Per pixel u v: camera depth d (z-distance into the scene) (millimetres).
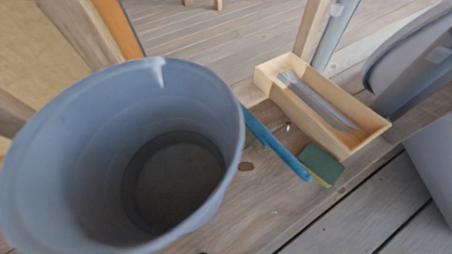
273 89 542
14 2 307
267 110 559
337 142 414
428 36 453
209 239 374
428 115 387
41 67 383
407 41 491
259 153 479
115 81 304
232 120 259
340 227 547
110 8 372
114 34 408
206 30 1217
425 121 396
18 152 218
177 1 1496
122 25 404
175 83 332
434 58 373
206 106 342
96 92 294
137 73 311
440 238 528
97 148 322
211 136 409
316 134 465
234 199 417
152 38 1190
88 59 344
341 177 435
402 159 660
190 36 1182
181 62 300
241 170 455
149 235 308
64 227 205
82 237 205
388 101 496
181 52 1085
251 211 401
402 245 520
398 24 1162
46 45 361
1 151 459
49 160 244
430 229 540
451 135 423
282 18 1271
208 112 351
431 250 514
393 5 1302
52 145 251
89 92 286
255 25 1229
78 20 298
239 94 601
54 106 258
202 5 1436
